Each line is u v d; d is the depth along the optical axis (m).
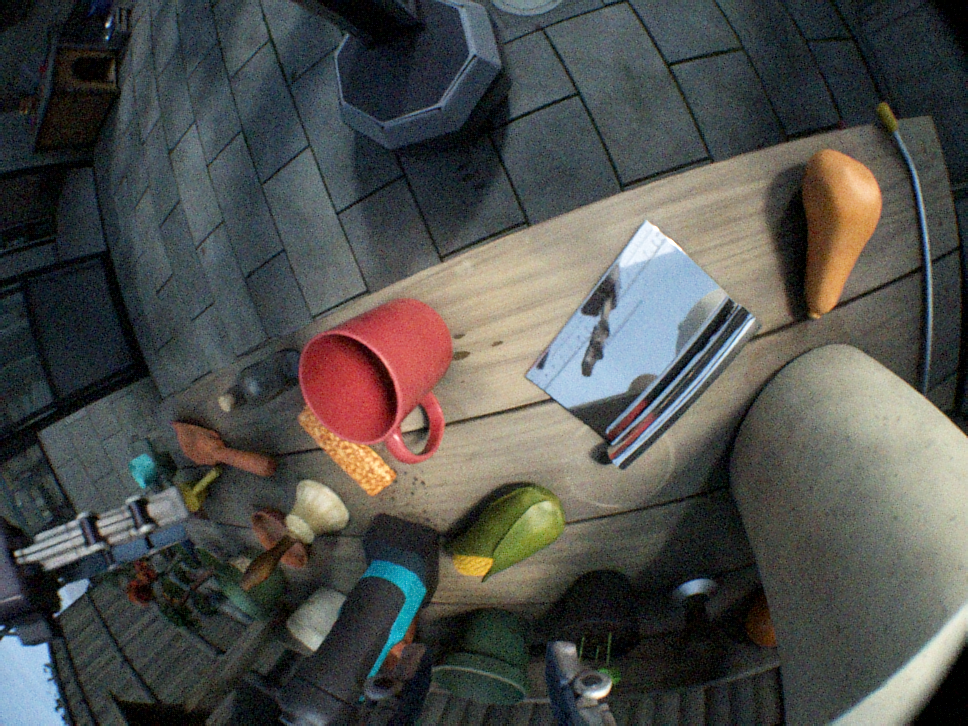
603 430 0.284
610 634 0.267
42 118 1.095
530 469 0.322
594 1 0.743
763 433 0.200
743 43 0.613
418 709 0.107
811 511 0.121
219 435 0.486
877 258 0.152
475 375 0.312
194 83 1.302
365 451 0.368
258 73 1.178
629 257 0.239
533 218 1.044
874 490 0.083
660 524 0.293
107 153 1.748
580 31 0.800
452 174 1.083
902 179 0.114
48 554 0.109
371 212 1.213
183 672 0.654
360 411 0.282
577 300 0.264
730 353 0.206
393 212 1.187
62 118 1.281
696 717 0.280
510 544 0.279
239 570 0.521
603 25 0.768
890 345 0.160
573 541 0.332
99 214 1.962
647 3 0.685
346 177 1.202
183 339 1.854
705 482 0.266
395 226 1.200
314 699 0.209
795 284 0.195
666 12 0.675
